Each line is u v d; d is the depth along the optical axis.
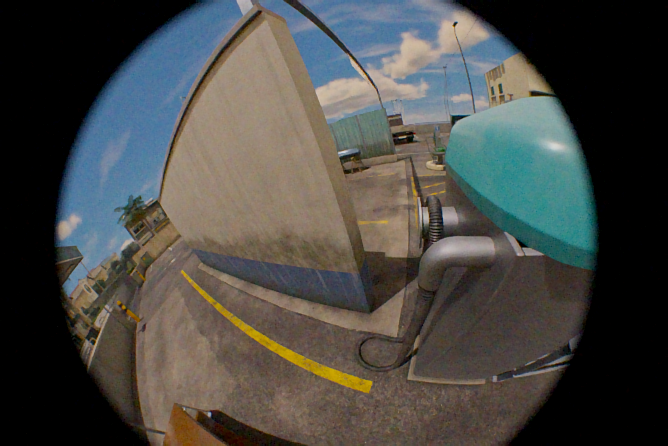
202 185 1.167
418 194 2.878
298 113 0.524
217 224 1.527
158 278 4.828
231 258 2.035
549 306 0.087
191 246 3.247
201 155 0.908
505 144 0.096
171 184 1.532
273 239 1.206
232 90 0.501
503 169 0.110
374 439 0.513
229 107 0.577
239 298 2.149
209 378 1.120
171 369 1.205
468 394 0.500
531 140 0.058
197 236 2.300
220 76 0.445
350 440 0.546
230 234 1.523
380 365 0.976
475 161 0.166
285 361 1.220
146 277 6.439
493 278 0.152
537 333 0.123
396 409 0.654
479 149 0.150
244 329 1.644
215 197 1.193
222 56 0.355
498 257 0.143
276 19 0.246
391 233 2.218
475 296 0.209
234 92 0.508
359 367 1.018
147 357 1.379
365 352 1.108
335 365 1.089
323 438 0.591
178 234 12.407
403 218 2.405
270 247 1.309
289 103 0.501
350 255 0.966
